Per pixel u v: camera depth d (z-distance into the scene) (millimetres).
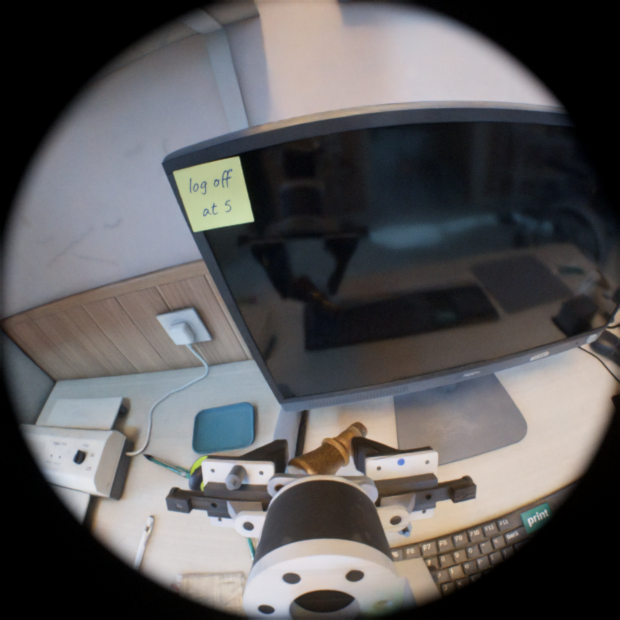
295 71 264
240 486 135
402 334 271
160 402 528
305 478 117
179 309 482
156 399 535
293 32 232
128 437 469
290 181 168
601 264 223
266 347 272
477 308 254
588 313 278
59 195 322
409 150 157
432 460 139
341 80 273
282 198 175
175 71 247
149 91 257
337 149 156
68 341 525
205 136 306
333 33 235
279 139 149
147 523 332
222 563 292
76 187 320
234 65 253
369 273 220
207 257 199
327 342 272
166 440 458
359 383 326
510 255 213
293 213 183
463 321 265
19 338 511
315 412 463
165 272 424
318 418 453
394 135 151
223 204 173
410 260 213
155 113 277
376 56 253
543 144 148
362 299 238
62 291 442
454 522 288
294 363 291
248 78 265
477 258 215
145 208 360
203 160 153
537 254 213
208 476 139
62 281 426
